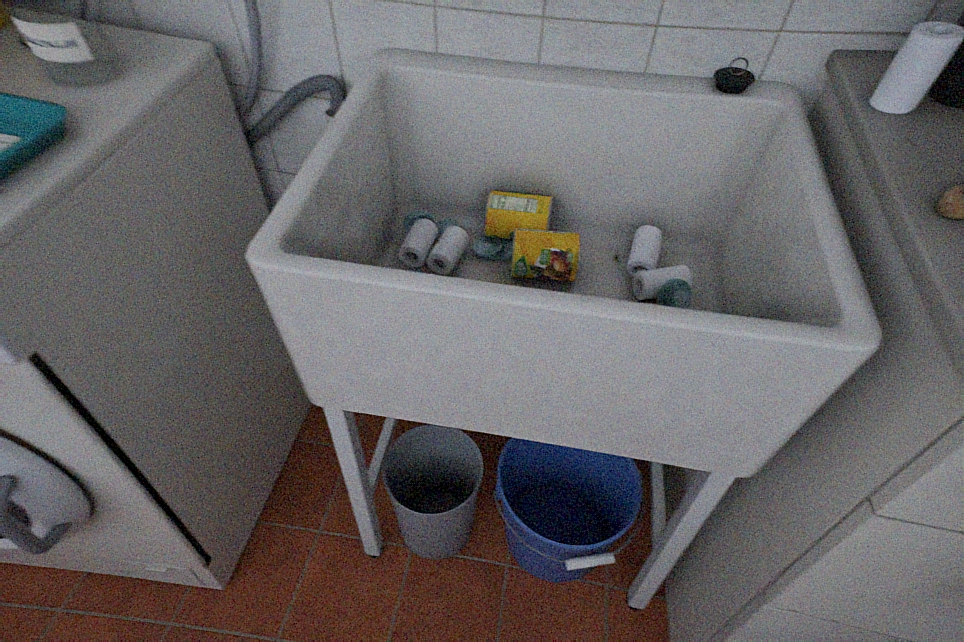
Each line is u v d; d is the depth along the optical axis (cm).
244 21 91.8
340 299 59.5
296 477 136.8
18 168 67.3
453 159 95.6
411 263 94.4
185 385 94.2
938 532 58.4
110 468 83.1
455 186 99.2
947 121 69.4
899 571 65.1
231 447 111.7
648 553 127.6
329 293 59.1
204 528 107.4
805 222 67.0
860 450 61.4
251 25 87.7
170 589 121.1
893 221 60.0
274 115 96.9
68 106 76.4
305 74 95.9
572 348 59.0
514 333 58.8
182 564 110.1
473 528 129.7
